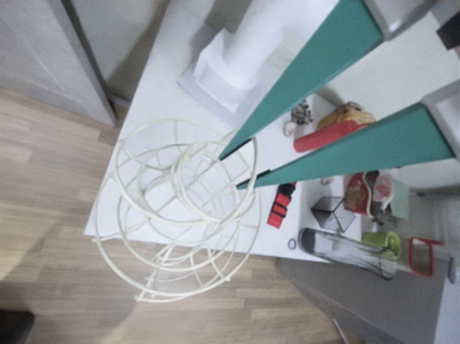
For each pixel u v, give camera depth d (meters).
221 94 0.423
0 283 0.767
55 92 0.755
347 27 0.057
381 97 0.613
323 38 0.063
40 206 0.850
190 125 0.420
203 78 0.407
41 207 0.851
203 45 0.462
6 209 0.801
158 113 0.392
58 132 0.913
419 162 0.059
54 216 0.867
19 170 0.834
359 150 0.069
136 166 0.361
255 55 0.324
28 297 0.798
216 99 0.443
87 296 0.884
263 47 0.306
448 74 0.489
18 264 0.797
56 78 0.652
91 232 0.317
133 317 0.954
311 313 1.477
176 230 0.379
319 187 0.586
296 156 0.558
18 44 0.508
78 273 0.880
